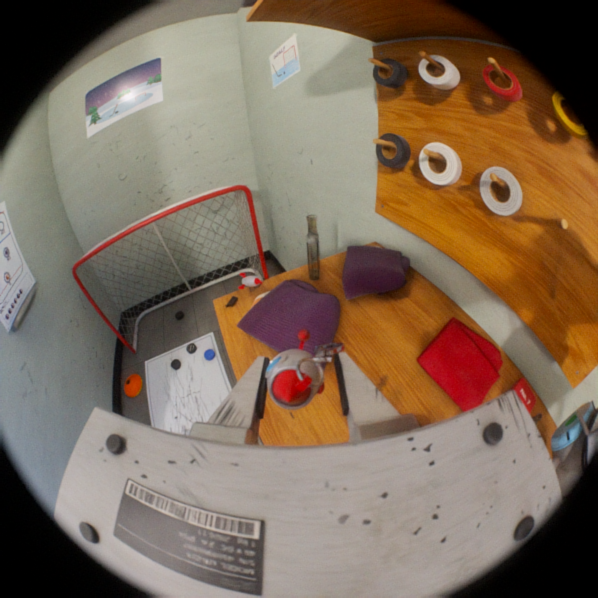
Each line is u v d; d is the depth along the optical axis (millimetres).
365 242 684
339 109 466
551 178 95
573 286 113
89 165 710
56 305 640
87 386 731
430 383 302
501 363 284
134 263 1386
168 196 1241
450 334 344
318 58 364
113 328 1102
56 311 631
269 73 620
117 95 481
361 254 501
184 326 1503
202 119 990
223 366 1243
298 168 867
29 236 372
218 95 906
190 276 1738
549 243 149
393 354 354
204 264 1740
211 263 1634
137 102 631
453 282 416
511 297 259
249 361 370
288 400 61
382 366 340
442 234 378
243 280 476
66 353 639
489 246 279
